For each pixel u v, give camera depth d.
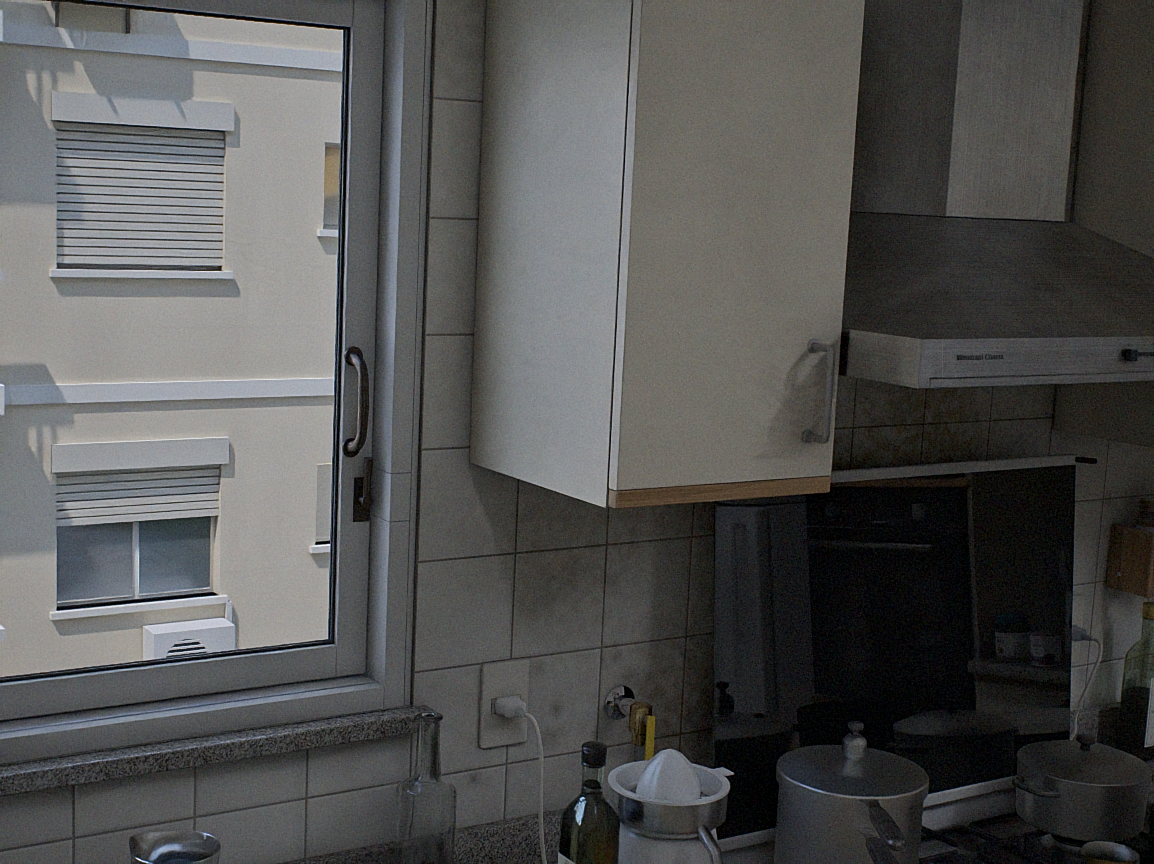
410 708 2.205
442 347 2.159
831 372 2.014
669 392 1.934
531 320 2.054
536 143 2.027
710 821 2.074
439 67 2.096
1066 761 2.543
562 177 1.981
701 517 2.435
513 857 2.316
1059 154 2.396
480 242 2.152
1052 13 2.345
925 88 2.315
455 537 2.213
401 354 2.135
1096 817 2.502
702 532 2.440
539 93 2.016
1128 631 3.012
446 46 2.097
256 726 2.103
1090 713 2.954
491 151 2.119
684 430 1.955
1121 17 2.662
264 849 2.129
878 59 2.391
